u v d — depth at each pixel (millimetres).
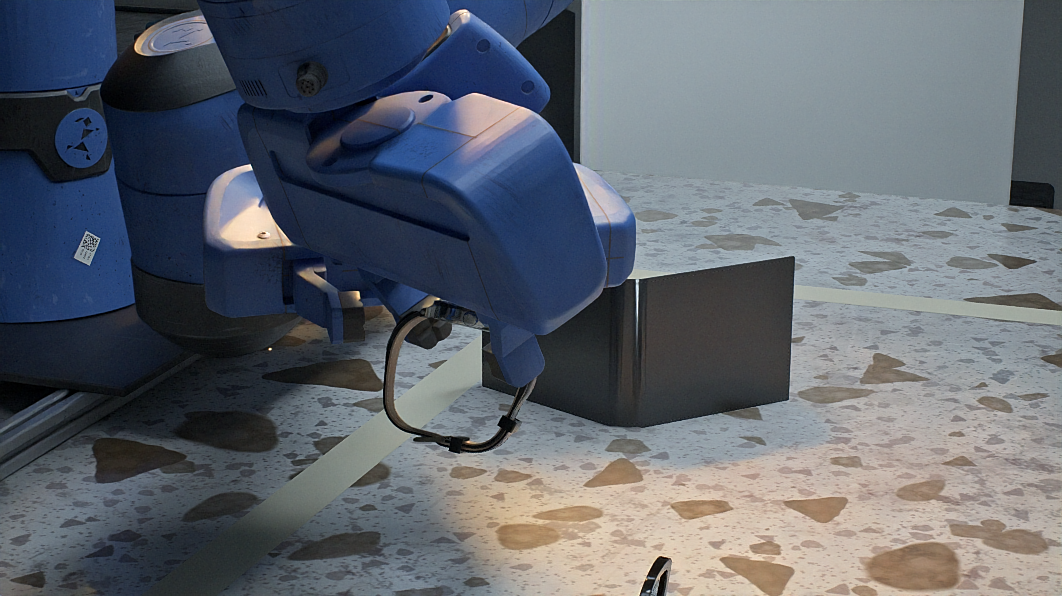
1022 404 1189
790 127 1845
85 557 979
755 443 1128
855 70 1848
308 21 738
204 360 1262
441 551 987
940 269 1462
